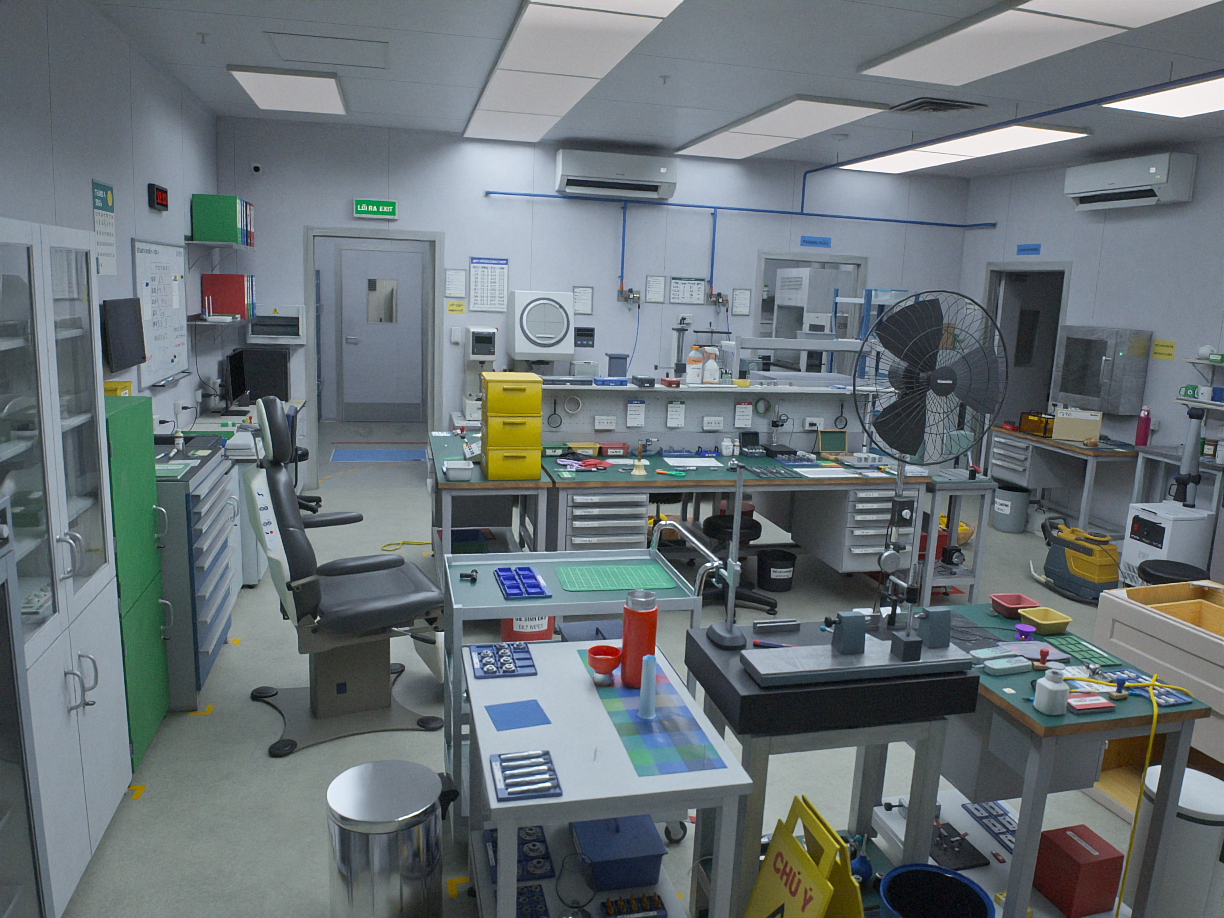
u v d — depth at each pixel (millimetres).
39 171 3292
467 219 7139
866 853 2470
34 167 3244
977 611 2739
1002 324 7965
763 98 5273
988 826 2676
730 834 1855
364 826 2124
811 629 2405
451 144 7000
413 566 3769
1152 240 6118
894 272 8131
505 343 7401
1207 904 2365
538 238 7303
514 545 5287
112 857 2592
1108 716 2055
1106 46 3804
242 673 3870
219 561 3869
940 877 2211
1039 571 5877
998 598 2765
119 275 4298
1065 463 6640
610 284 7520
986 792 2348
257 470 3224
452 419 7071
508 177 7153
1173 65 4018
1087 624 4917
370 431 10108
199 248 6071
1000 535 6760
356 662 3514
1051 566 5585
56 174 3463
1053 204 7076
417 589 3511
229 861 2613
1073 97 4782
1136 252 6260
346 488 7354
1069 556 5446
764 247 7785
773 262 11617
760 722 2019
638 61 4539
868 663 2095
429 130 6911
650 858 2252
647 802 1769
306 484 7224
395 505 6878
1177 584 3202
